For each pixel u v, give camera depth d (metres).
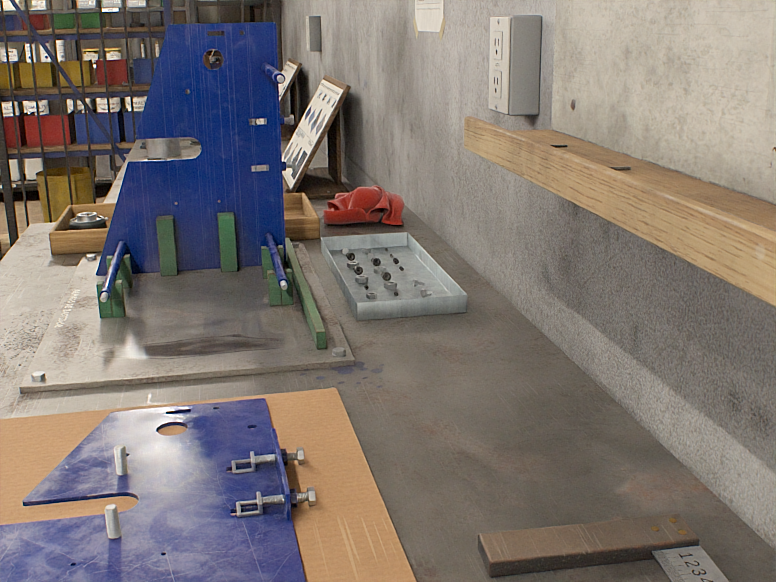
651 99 0.747
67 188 4.463
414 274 1.343
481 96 1.311
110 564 0.625
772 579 0.612
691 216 0.509
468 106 1.380
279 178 1.340
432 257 1.441
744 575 0.618
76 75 4.389
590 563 0.631
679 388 0.794
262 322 1.122
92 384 0.947
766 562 0.632
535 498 0.724
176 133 1.290
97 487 0.728
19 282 1.330
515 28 1.048
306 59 3.522
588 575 0.622
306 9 3.410
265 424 0.840
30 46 4.105
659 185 0.655
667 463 0.776
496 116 1.249
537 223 1.120
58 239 1.474
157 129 1.283
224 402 0.889
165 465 0.764
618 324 0.910
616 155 0.794
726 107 0.638
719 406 0.730
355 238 1.487
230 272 1.341
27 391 0.935
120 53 6.235
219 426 0.837
